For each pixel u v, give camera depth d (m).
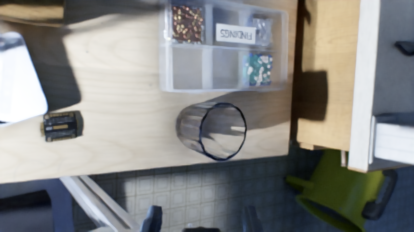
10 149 0.419
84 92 0.463
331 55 0.652
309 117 0.696
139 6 0.497
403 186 2.501
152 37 0.512
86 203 0.711
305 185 1.631
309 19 0.697
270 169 1.715
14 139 0.421
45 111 0.424
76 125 0.458
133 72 0.500
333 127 0.648
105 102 0.480
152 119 0.523
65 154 0.456
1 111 0.398
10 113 0.403
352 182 1.528
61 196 1.019
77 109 0.460
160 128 0.532
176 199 1.419
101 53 0.472
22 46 0.404
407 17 0.614
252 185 1.655
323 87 0.668
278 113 0.675
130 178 1.297
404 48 0.617
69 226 1.050
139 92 0.507
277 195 1.759
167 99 0.535
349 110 0.620
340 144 0.636
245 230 0.262
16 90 0.404
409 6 0.615
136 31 0.497
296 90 0.726
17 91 0.405
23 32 0.417
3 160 0.416
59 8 0.406
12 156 0.421
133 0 0.491
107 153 0.488
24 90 0.409
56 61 0.440
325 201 1.520
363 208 1.510
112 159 0.493
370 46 0.574
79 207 1.199
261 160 1.675
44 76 0.434
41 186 0.986
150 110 0.520
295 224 1.857
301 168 1.847
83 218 1.210
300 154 1.833
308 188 1.631
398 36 0.602
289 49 0.677
